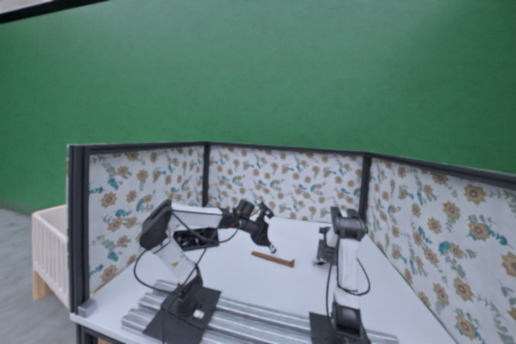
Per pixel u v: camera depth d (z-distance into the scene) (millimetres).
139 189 805
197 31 1586
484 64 1119
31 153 2123
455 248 538
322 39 1353
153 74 1692
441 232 596
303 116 1390
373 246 999
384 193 988
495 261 423
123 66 1776
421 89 1207
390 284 719
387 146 1260
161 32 1672
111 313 535
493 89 1109
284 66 1418
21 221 2008
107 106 1825
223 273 750
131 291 622
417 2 1204
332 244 643
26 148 2146
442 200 604
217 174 1463
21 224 1948
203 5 1573
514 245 387
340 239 495
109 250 666
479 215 476
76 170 507
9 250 1524
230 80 1518
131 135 1754
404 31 1226
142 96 1721
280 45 1424
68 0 1968
